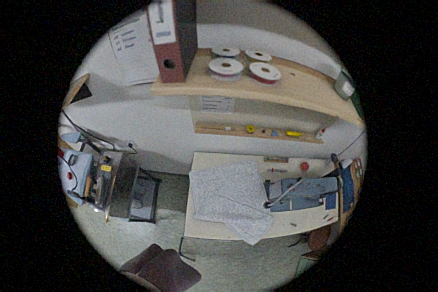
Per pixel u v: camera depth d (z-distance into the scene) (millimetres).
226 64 281
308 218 711
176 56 215
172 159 1201
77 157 736
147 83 482
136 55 361
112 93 531
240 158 930
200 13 258
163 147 1006
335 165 931
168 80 265
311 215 718
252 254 1195
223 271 1101
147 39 313
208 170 885
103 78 441
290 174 870
